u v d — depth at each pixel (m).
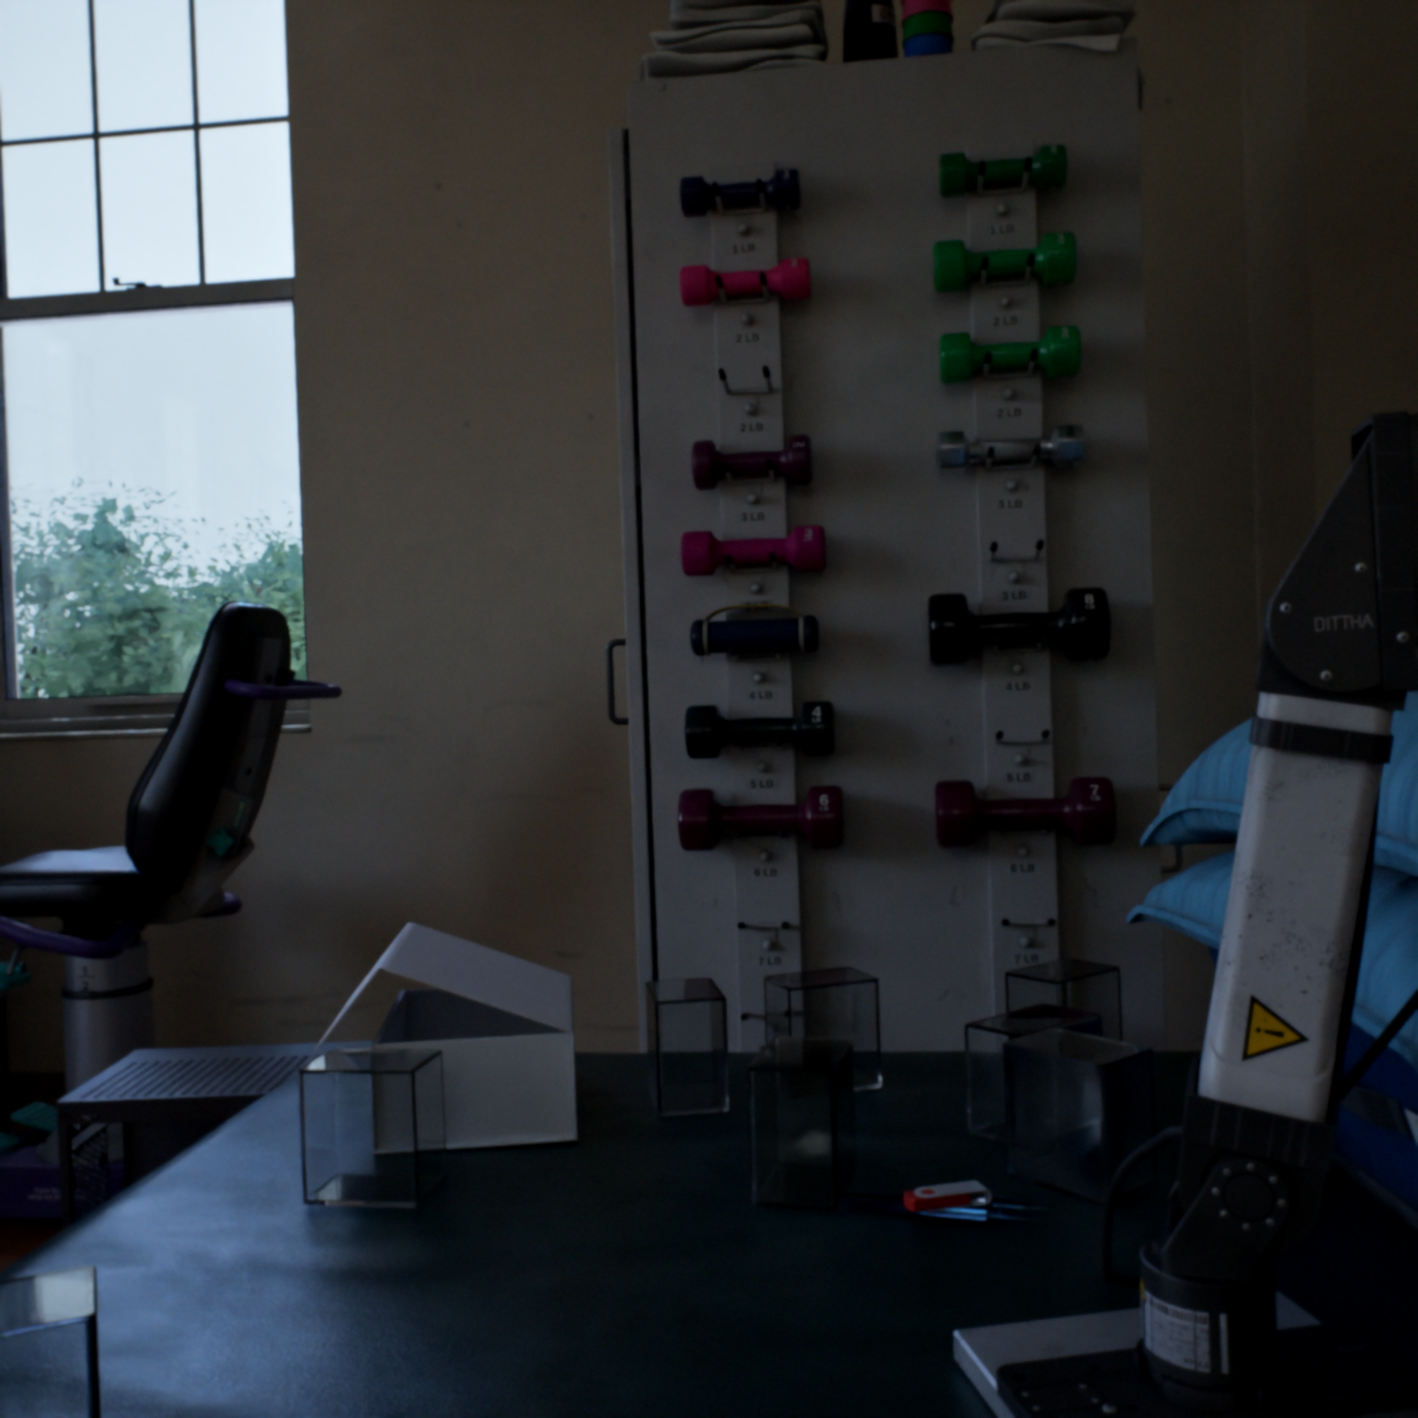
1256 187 2.589
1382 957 0.788
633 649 1.768
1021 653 1.680
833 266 1.726
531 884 2.858
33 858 2.408
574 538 2.833
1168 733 2.695
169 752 2.255
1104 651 1.620
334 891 2.911
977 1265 0.892
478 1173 1.093
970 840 1.646
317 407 2.895
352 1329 0.833
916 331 1.715
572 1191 1.048
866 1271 0.890
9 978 2.200
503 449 2.848
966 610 1.636
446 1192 1.054
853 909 1.738
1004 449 1.655
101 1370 0.790
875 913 1.734
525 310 2.837
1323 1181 0.641
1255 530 2.667
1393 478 0.611
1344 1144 1.000
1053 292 1.693
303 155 2.889
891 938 1.733
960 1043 1.724
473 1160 1.123
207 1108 1.570
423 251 2.861
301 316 2.896
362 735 2.897
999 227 1.675
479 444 2.854
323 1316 0.851
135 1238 0.986
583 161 2.816
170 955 2.958
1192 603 2.685
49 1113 2.509
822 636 1.736
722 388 1.721
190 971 2.954
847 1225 0.965
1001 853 1.689
